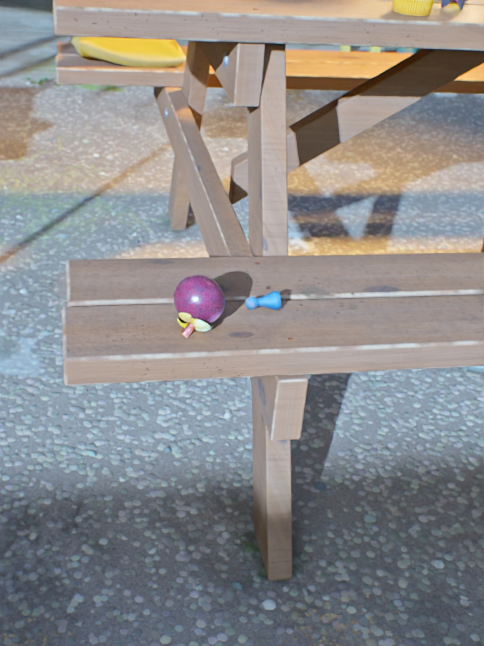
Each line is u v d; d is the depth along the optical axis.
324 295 1.112
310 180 2.669
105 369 0.958
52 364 1.702
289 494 1.264
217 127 3.040
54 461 1.456
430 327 1.064
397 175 2.767
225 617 1.204
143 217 2.335
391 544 1.351
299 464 1.499
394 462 1.524
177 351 0.972
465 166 2.892
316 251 2.238
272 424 1.039
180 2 1.165
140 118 3.059
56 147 2.743
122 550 1.296
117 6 1.111
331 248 2.260
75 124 2.948
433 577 1.298
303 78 2.056
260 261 1.183
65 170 2.582
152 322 1.022
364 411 1.649
